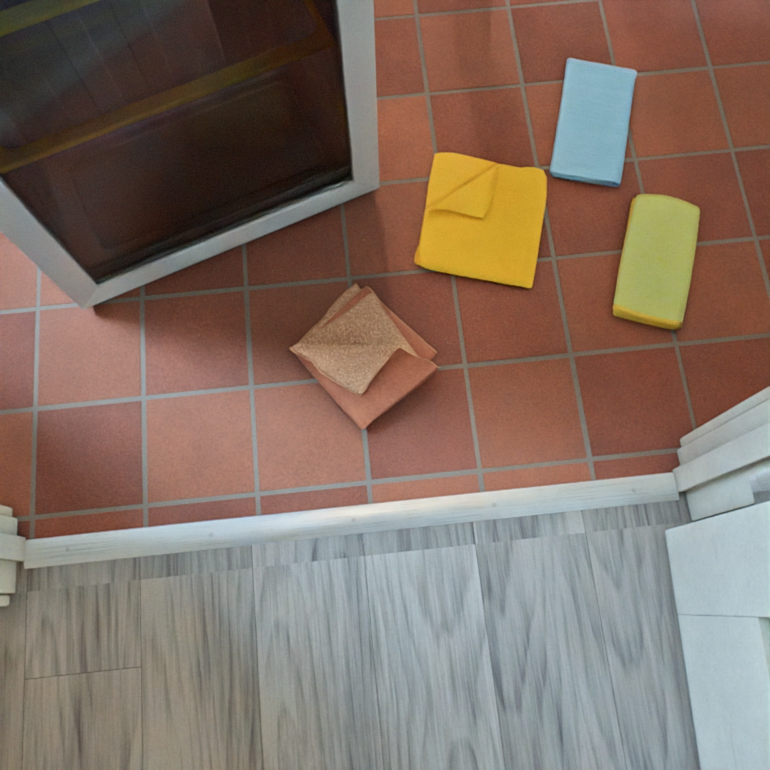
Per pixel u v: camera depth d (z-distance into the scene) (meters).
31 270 1.122
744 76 1.208
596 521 1.015
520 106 1.195
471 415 1.058
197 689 0.959
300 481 1.032
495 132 1.182
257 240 1.133
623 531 1.011
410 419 1.055
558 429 1.050
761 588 0.748
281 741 0.942
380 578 0.996
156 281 1.116
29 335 1.093
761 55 1.219
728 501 0.900
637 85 1.204
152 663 0.968
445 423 1.054
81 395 1.068
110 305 1.105
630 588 0.990
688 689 0.956
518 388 1.067
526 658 0.967
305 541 1.010
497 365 1.077
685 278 1.087
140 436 1.051
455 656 0.968
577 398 1.064
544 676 0.961
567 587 0.991
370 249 1.128
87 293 1.053
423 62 1.220
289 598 0.990
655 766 0.932
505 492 1.025
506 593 0.990
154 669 0.966
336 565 1.001
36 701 0.957
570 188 1.154
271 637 0.976
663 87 1.203
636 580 0.993
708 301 1.101
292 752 0.939
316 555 1.005
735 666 0.814
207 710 0.953
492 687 0.958
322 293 1.109
